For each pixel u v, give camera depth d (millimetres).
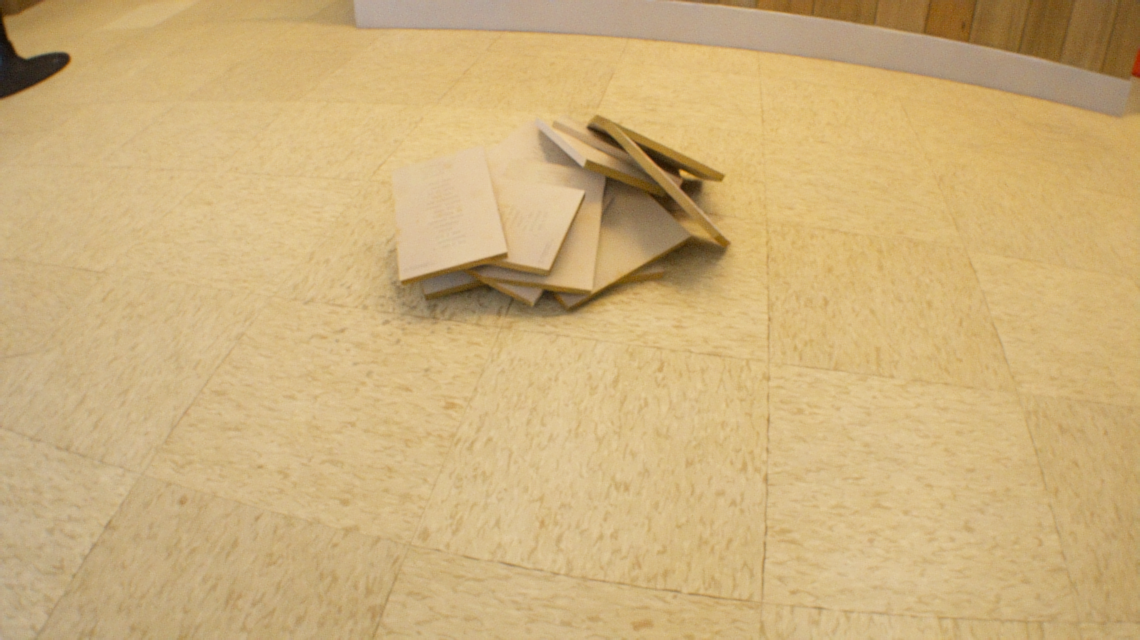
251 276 939
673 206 1075
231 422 734
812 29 1586
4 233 1049
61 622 531
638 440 727
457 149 1219
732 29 1628
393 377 793
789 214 1064
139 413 738
